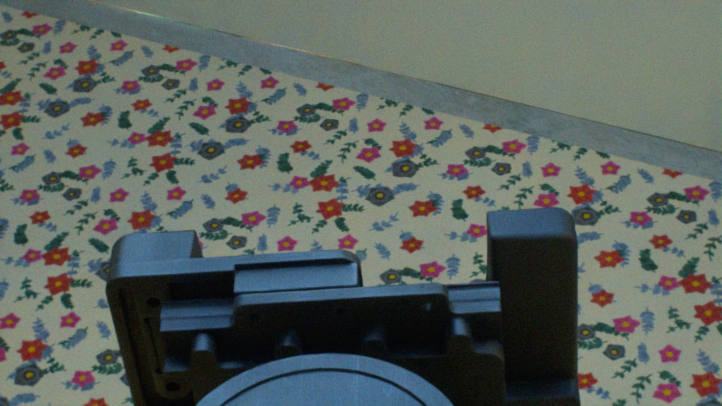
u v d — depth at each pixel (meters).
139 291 0.428
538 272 0.434
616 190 1.154
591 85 1.189
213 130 1.232
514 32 1.190
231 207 1.171
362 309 0.416
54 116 1.259
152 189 1.191
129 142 1.230
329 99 1.248
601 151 1.185
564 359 0.454
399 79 1.260
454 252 1.122
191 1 1.313
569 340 0.450
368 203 1.163
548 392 0.455
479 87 1.237
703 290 1.080
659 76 1.157
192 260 0.427
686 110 1.165
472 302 0.420
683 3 1.111
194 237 0.436
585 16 1.154
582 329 1.063
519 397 0.455
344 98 1.247
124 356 0.443
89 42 1.322
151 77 1.284
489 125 1.213
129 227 1.164
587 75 1.185
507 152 1.190
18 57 1.316
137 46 1.314
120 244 0.435
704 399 1.014
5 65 1.310
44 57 1.313
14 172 1.216
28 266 1.143
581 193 1.154
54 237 1.162
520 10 1.176
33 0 1.372
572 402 0.455
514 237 0.427
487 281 0.459
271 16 1.285
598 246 1.116
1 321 1.107
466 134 1.208
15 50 1.323
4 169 1.219
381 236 1.138
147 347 0.441
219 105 1.253
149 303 0.432
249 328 0.420
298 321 0.419
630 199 1.146
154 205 1.178
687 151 1.178
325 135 1.219
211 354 0.418
